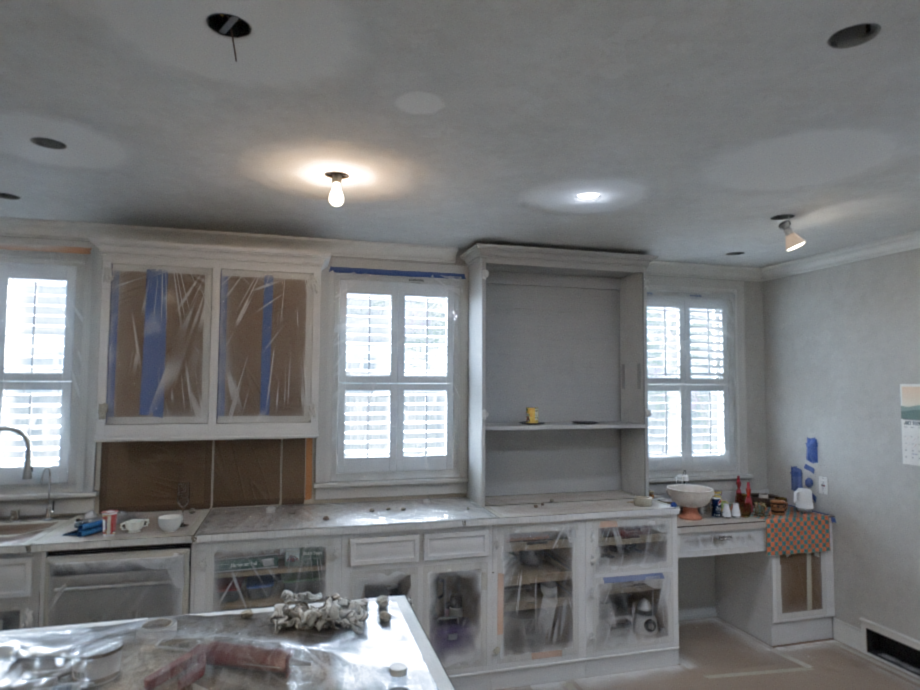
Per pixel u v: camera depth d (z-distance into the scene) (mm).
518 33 1519
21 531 3027
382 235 3601
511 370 4036
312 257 3381
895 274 3609
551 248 3763
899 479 3559
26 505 3246
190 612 2890
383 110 1951
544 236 3605
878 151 2269
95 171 2531
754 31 1505
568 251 3793
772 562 3849
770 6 1405
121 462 3384
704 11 1425
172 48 1594
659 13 1434
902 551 3533
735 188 2705
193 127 2089
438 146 2245
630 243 3772
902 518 3537
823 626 3954
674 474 4317
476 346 3767
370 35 1531
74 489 3305
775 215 3133
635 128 2078
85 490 3326
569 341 4161
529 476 4030
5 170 2525
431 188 2729
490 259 3707
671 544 3603
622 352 4233
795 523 3877
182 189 2762
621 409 4230
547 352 4113
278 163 2426
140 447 3409
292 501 3608
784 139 2163
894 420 3596
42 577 2735
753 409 4546
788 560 3878
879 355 3696
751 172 2500
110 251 3130
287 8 1421
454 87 1797
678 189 2725
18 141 2218
